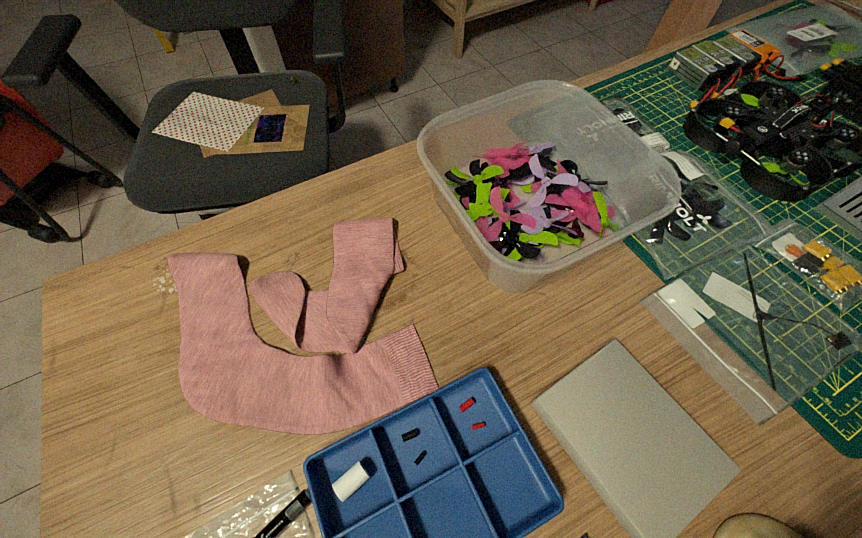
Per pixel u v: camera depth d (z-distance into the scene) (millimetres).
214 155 853
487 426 297
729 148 407
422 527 264
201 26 908
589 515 269
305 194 426
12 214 1303
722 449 291
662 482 258
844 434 293
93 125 1593
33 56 716
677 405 284
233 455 291
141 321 349
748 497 275
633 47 1853
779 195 408
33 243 1285
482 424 294
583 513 270
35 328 1128
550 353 330
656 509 251
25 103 1046
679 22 1525
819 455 289
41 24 773
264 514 271
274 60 1364
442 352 331
